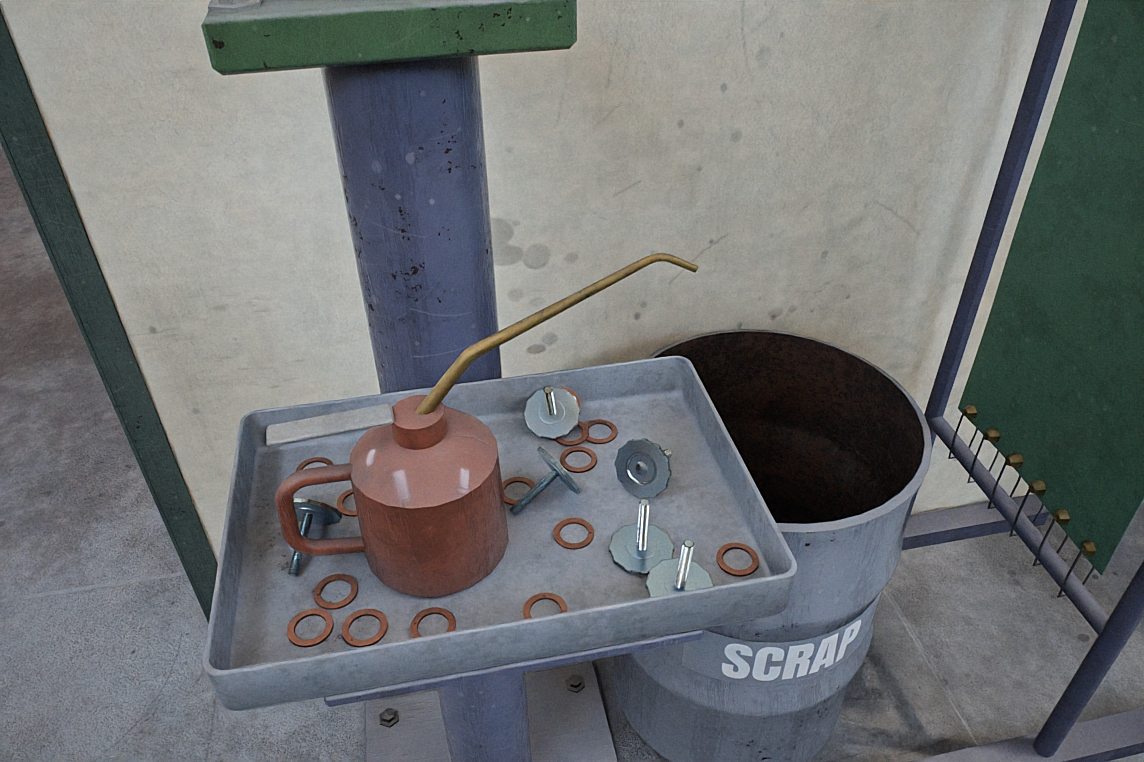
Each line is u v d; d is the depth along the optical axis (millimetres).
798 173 934
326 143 811
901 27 856
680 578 466
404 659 422
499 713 836
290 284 892
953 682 1127
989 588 1248
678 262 434
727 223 954
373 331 575
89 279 840
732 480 530
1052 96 939
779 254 994
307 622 463
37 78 726
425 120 472
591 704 1096
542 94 825
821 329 1076
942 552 1303
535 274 944
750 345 993
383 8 410
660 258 429
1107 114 807
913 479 790
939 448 1262
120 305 867
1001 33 882
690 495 536
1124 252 817
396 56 423
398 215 503
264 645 451
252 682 409
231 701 415
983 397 1051
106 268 841
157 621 1216
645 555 492
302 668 410
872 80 885
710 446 565
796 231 979
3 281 1965
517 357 1007
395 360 574
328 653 410
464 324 561
